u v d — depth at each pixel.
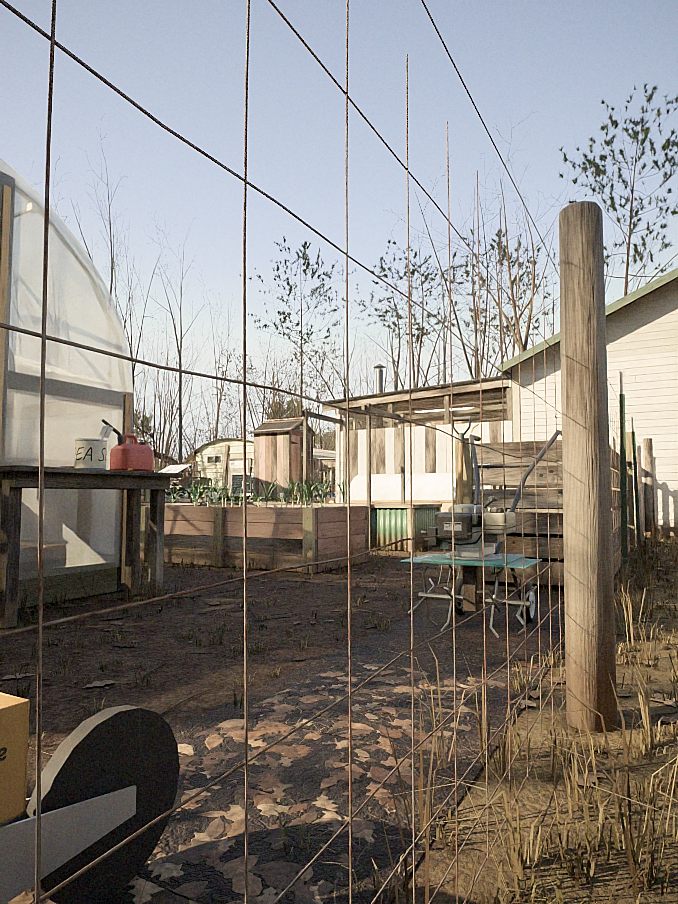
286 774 1.235
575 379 1.548
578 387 1.543
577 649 1.512
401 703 1.657
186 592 0.359
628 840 0.827
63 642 2.400
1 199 3.092
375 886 0.840
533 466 3.043
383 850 0.973
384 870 0.921
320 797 1.141
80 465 3.013
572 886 0.893
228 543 4.949
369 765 1.277
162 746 0.956
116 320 3.718
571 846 0.996
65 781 0.802
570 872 0.914
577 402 1.542
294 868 0.922
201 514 5.107
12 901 0.847
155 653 2.232
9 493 2.669
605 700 1.487
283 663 2.096
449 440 10.548
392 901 0.862
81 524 3.445
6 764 0.700
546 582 3.743
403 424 7.457
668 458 8.892
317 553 4.584
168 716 1.588
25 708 0.723
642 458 7.958
